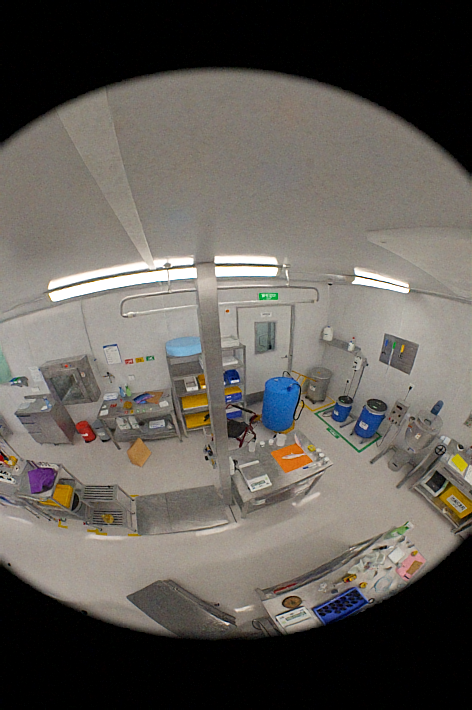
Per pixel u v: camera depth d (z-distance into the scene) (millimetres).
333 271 960
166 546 1046
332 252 429
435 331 1308
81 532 956
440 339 1250
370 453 1930
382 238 182
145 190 117
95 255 317
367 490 1379
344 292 2711
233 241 378
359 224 184
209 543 1117
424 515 592
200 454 2445
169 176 100
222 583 615
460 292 392
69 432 2394
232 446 2574
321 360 3630
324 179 93
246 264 836
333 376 3374
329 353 3407
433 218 74
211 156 76
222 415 1009
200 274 707
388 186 66
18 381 1937
